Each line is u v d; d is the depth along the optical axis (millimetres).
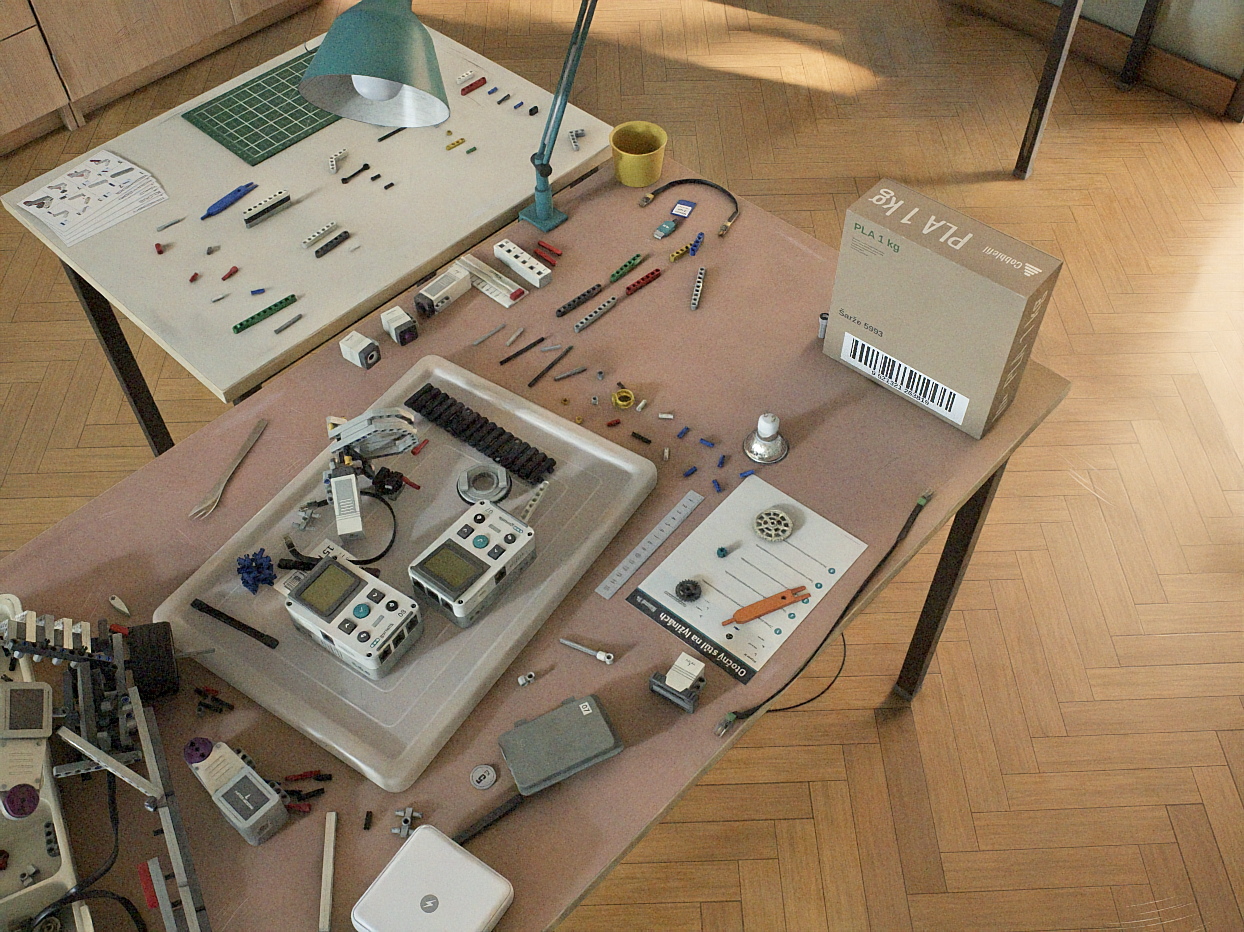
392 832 1005
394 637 1073
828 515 1222
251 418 1315
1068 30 2441
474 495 1209
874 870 1709
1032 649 1941
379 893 937
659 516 1223
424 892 940
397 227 1524
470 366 1363
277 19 3216
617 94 2973
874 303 1264
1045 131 2862
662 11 3229
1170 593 2008
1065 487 2157
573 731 1040
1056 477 2173
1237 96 2849
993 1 3157
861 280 1257
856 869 1711
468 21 3205
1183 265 2546
